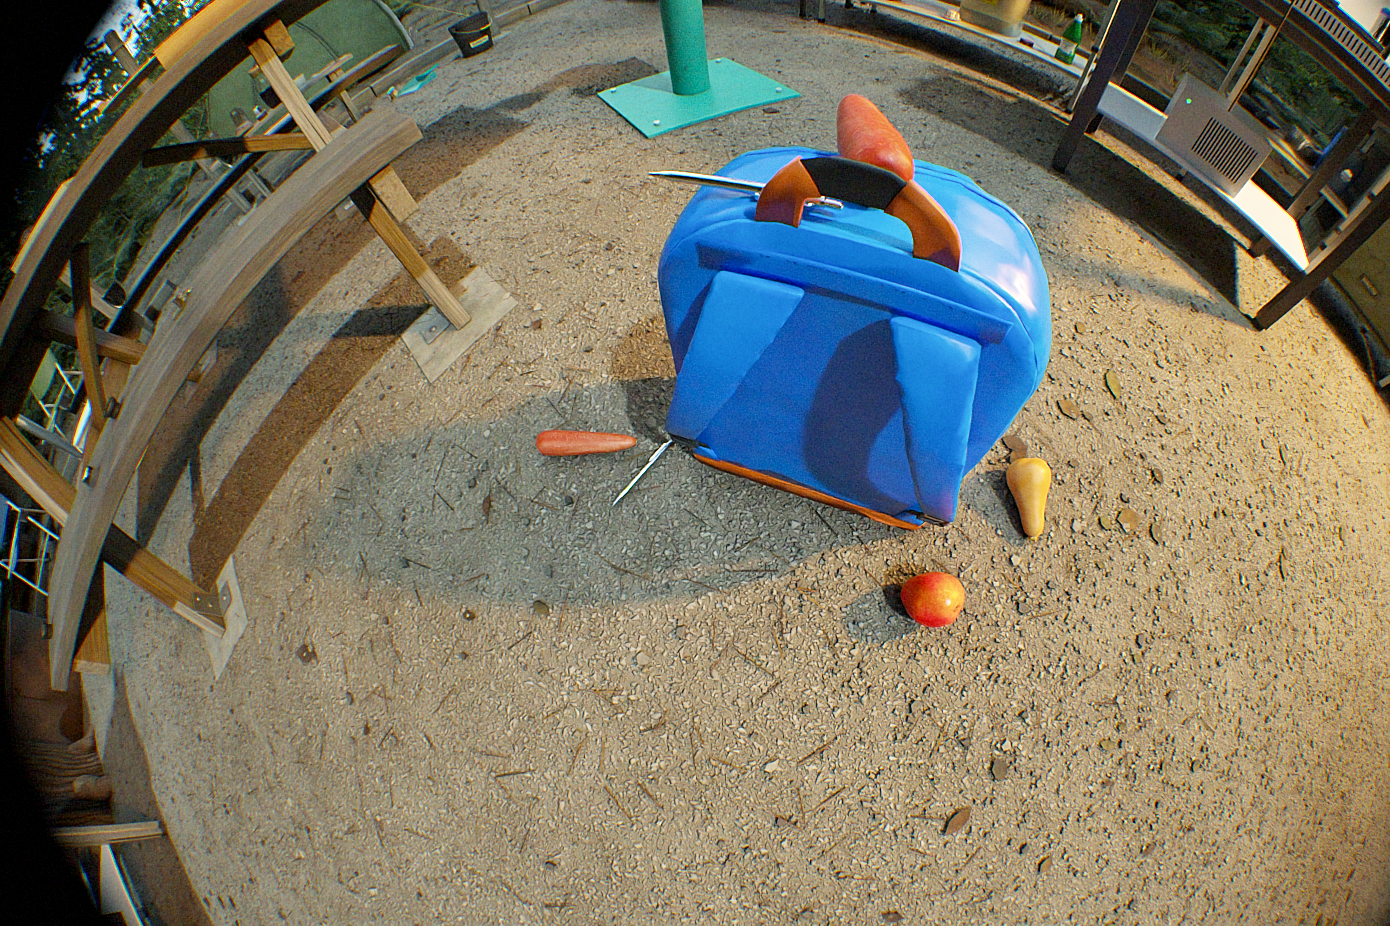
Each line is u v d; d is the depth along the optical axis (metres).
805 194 0.193
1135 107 0.787
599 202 0.879
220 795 0.365
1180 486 0.601
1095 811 0.423
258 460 0.671
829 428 0.410
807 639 0.546
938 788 0.465
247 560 0.580
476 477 0.636
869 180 0.174
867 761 0.485
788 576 0.577
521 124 1.107
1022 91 1.189
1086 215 0.871
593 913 0.398
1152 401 0.665
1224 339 0.732
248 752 0.425
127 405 0.220
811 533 0.597
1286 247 0.579
